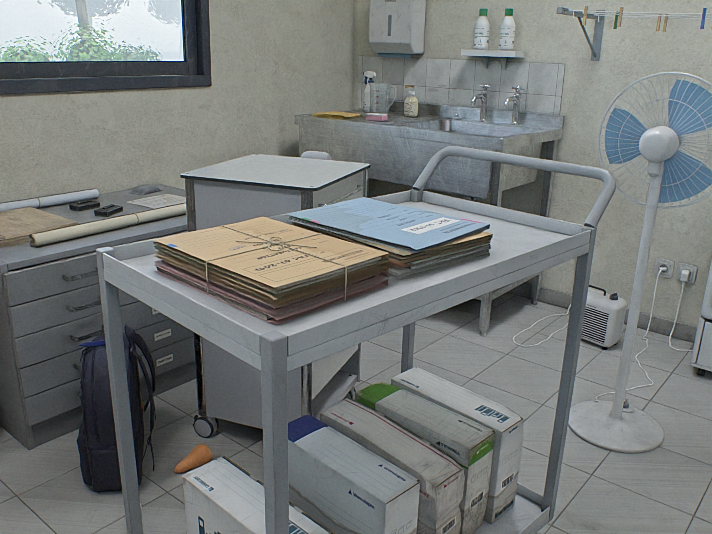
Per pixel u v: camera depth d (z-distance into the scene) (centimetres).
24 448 205.8
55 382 204.5
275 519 87.5
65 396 208.3
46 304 196.7
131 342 185.5
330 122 324.8
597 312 286.2
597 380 260.9
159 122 294.3
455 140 282.2
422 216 130.6
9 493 184.5
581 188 315.9
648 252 206.3
